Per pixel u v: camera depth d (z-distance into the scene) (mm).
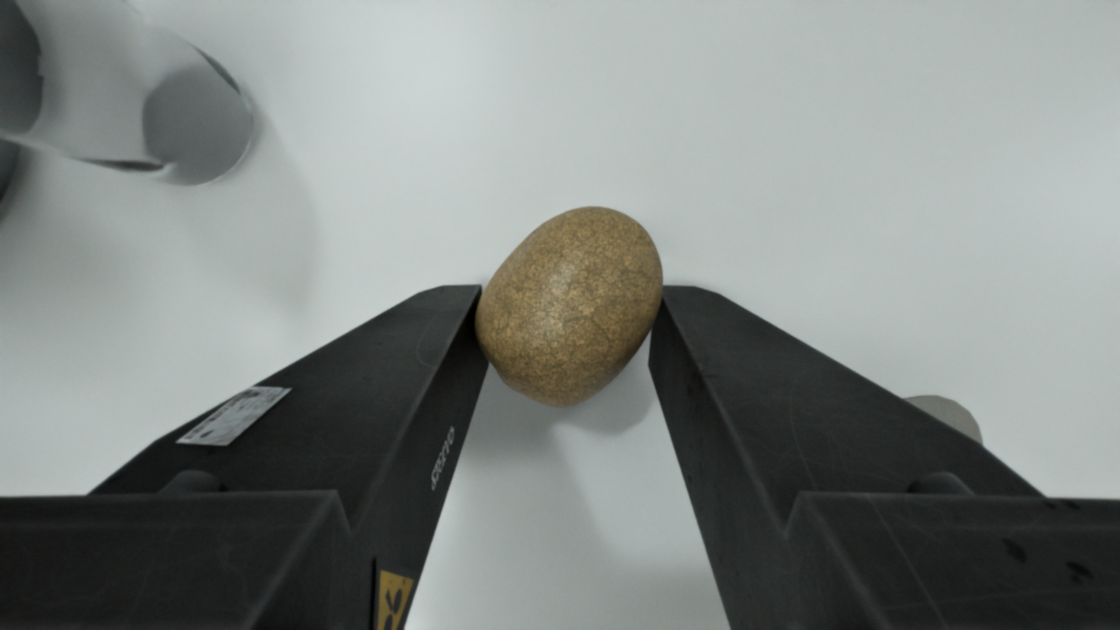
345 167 126
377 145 125
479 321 91
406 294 127
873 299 125
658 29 122
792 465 52
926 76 122
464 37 123
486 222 126
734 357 76
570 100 124
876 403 64
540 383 83
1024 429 126
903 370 126
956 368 126
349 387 67
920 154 123
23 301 129
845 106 123
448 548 131
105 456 131
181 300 128
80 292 129
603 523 129
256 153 126
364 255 127
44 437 131
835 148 123
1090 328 125
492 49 123
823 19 122
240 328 128
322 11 124
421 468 64
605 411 128
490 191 125
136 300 128
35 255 128
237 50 125
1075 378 125
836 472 51
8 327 129
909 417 61
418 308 94
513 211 126
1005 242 124
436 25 123
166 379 129
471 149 125
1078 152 122
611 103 124
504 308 83
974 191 123
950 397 126
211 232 127
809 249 125
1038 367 125
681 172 124
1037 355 125
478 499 130
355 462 52
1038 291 124
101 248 128
